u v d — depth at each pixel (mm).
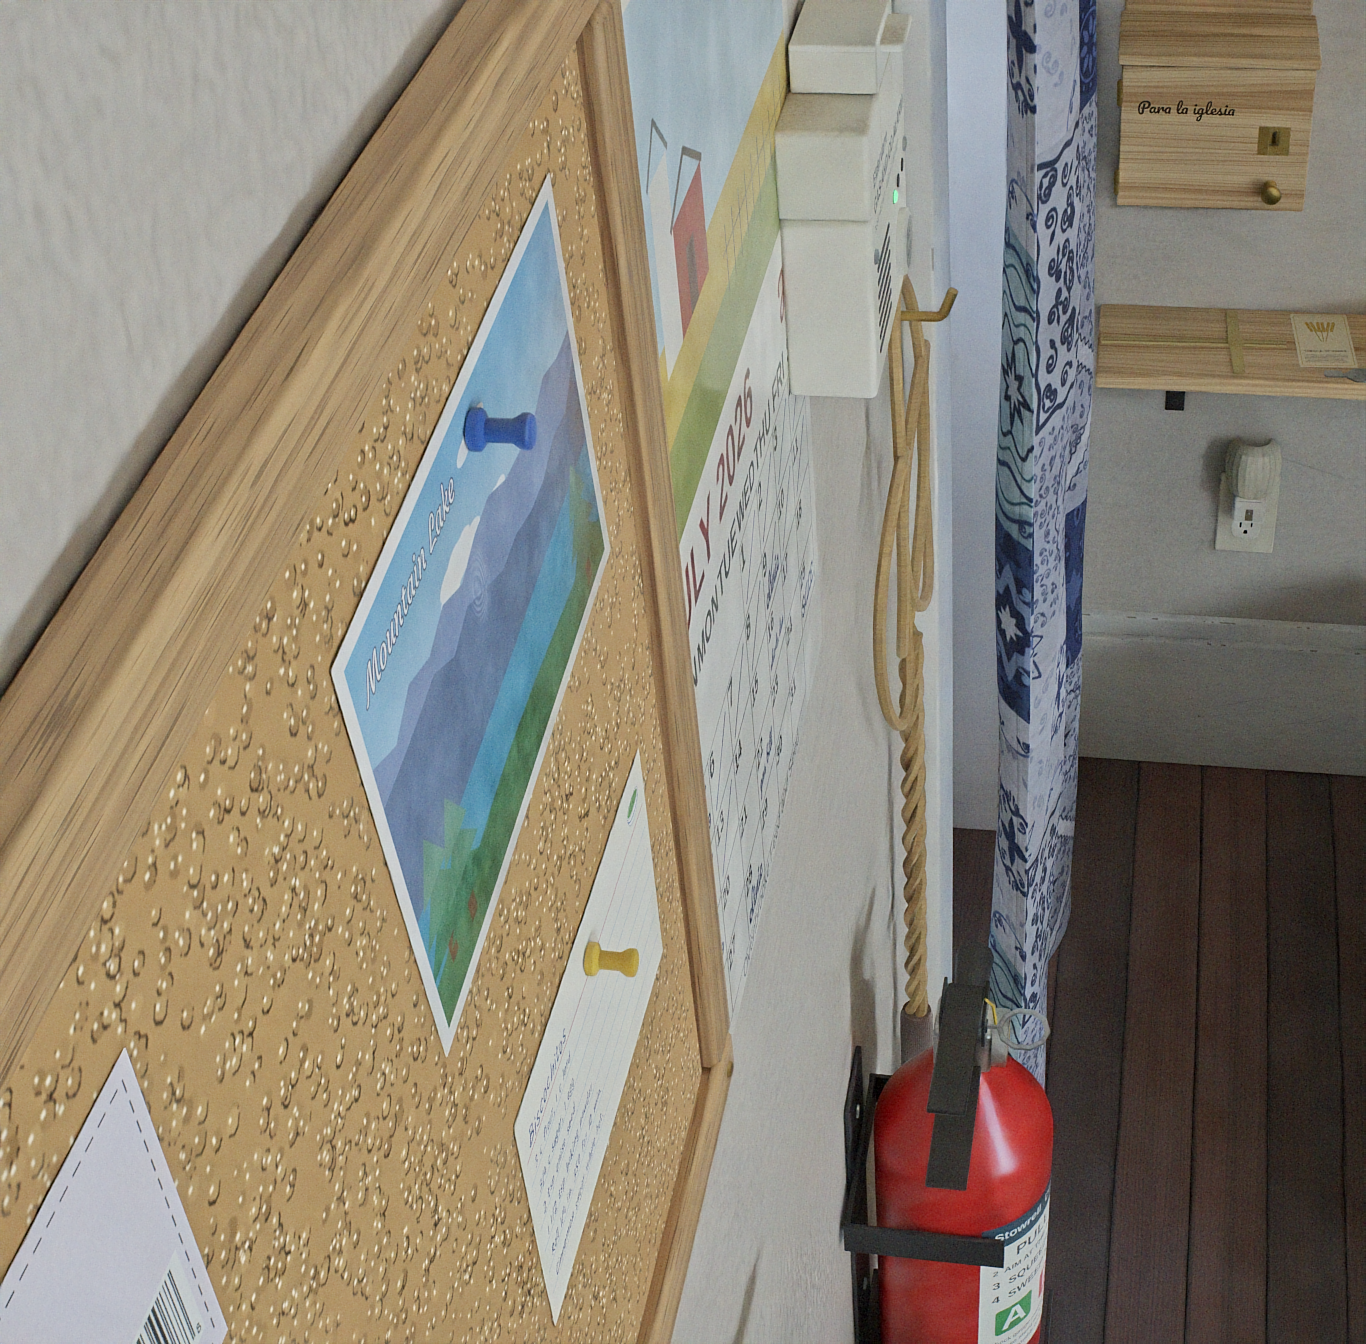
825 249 779
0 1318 238
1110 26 2121
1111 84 2162
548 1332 495
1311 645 2562
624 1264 575
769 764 831
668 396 605
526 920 455
